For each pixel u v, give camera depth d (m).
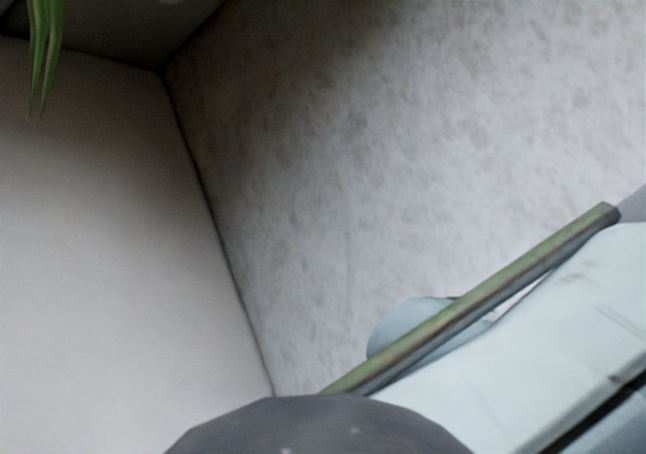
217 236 0.376
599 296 0.074
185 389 0.325
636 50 0.283
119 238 0.350
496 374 0.070
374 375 0.073
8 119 0.358
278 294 0.358
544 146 0.297
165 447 0.307
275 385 0.351
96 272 0.336
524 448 0.066
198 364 0.333
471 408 0.068
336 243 0.344
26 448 0.284
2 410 0.287
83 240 0.341
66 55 0.394
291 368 0.347
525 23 0.310
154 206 0.368
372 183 0.339
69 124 0.372
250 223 0.374
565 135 0.293
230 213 0.382
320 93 0.362
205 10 0.402
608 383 0.070
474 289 0.078
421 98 0.331
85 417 0.300
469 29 0.323
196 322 0.344
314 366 0.341
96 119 0.380
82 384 0.306
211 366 0.336
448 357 0.073
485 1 0.321
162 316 0.338
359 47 0.354
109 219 0.353
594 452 0.066
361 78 0.351
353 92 0.352
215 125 0.397
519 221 0.298
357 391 0.073
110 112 0.387
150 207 0.367
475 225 0.308
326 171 0.353
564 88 0.296
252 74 0.389
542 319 0.073
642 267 0.075
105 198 0.358
